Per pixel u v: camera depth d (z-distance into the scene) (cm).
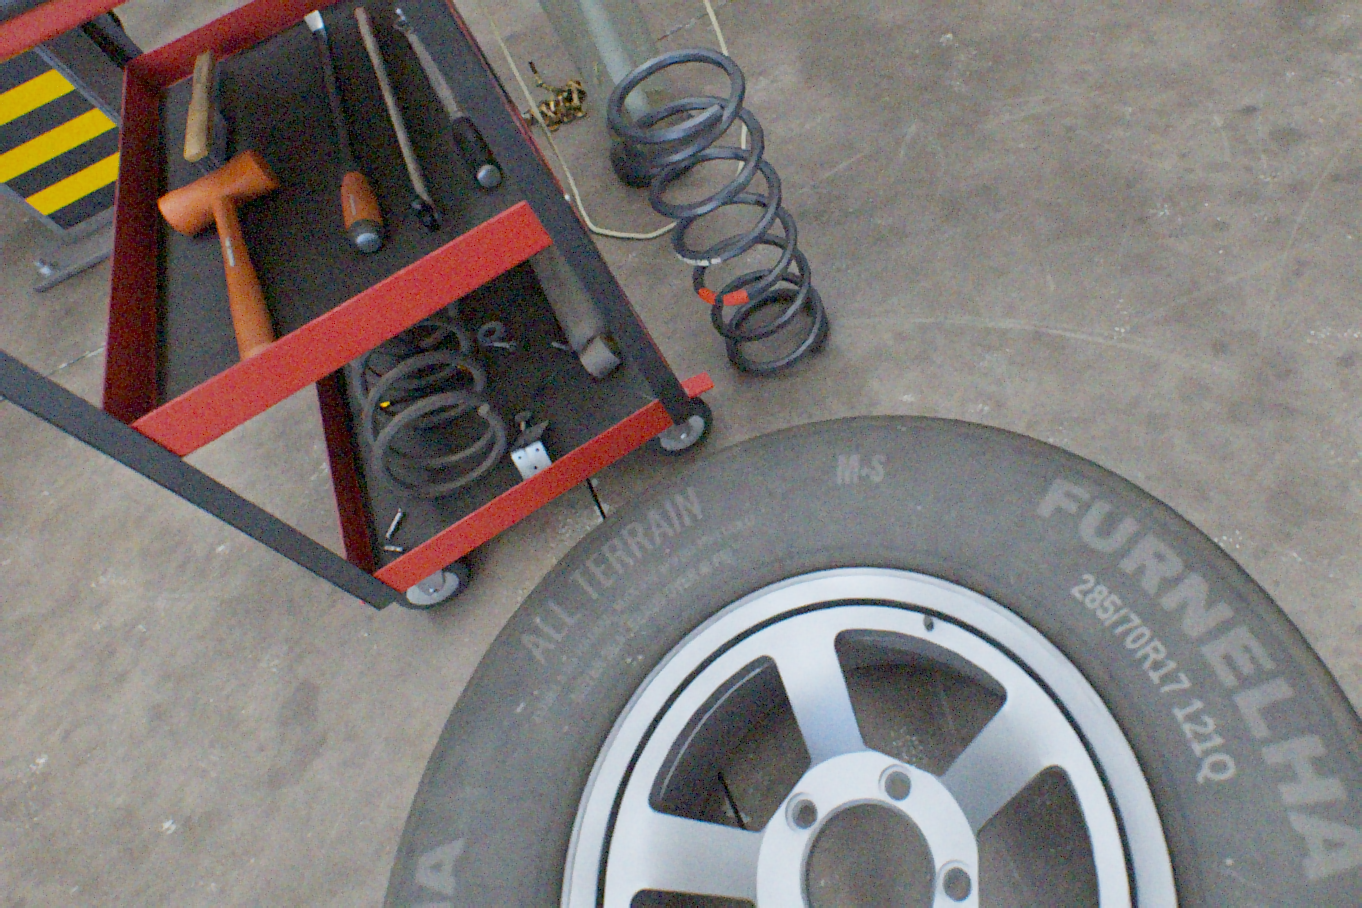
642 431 105.8
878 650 86.6
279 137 108.3
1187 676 63.0
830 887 84.7
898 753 90.7
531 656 76.9
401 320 79.2
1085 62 151.0
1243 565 93.5
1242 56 142.2
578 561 82.5
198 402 74.2
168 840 104.8
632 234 151.4
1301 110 131.7
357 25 123.1
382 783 102.5
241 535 132.2
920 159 146.0
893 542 76.7
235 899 98.4
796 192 148.7
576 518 118.9
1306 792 56.9
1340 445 98.8
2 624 133.2
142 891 101.7
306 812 102.6
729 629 77.7
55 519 144.8
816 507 79.3
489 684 76.7
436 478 111.8
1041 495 74.3
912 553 76.0
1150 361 111.7
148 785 110.0
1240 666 62.4
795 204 146.9
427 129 100.4
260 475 139.1
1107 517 71.8
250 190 97.6
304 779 105.3
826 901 84.0
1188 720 61.5
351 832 99.8
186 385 82.5
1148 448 104.5
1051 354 116.1
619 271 147.5
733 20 188.3
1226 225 121.9
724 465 85.1
